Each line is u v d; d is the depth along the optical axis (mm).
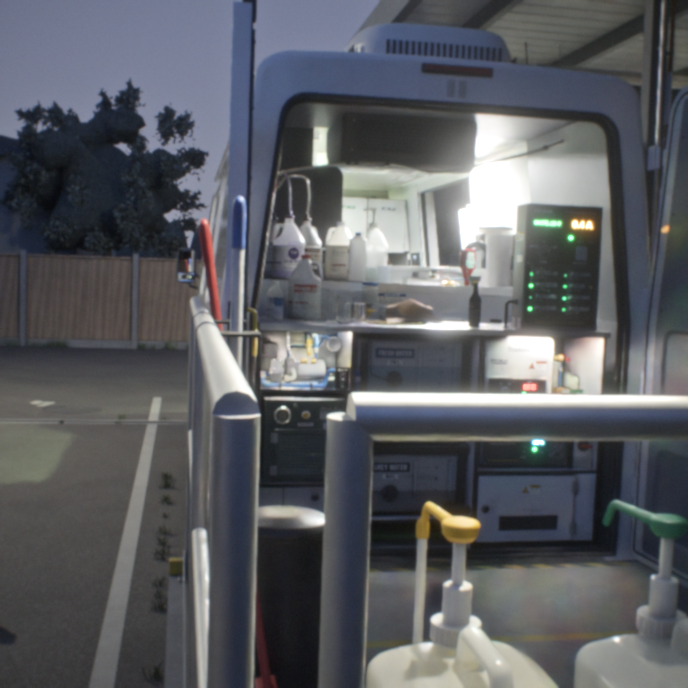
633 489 3969
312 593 2528
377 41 4004
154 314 19383
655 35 4617
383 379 3974
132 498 6872
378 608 3264
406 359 3984
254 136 3609
